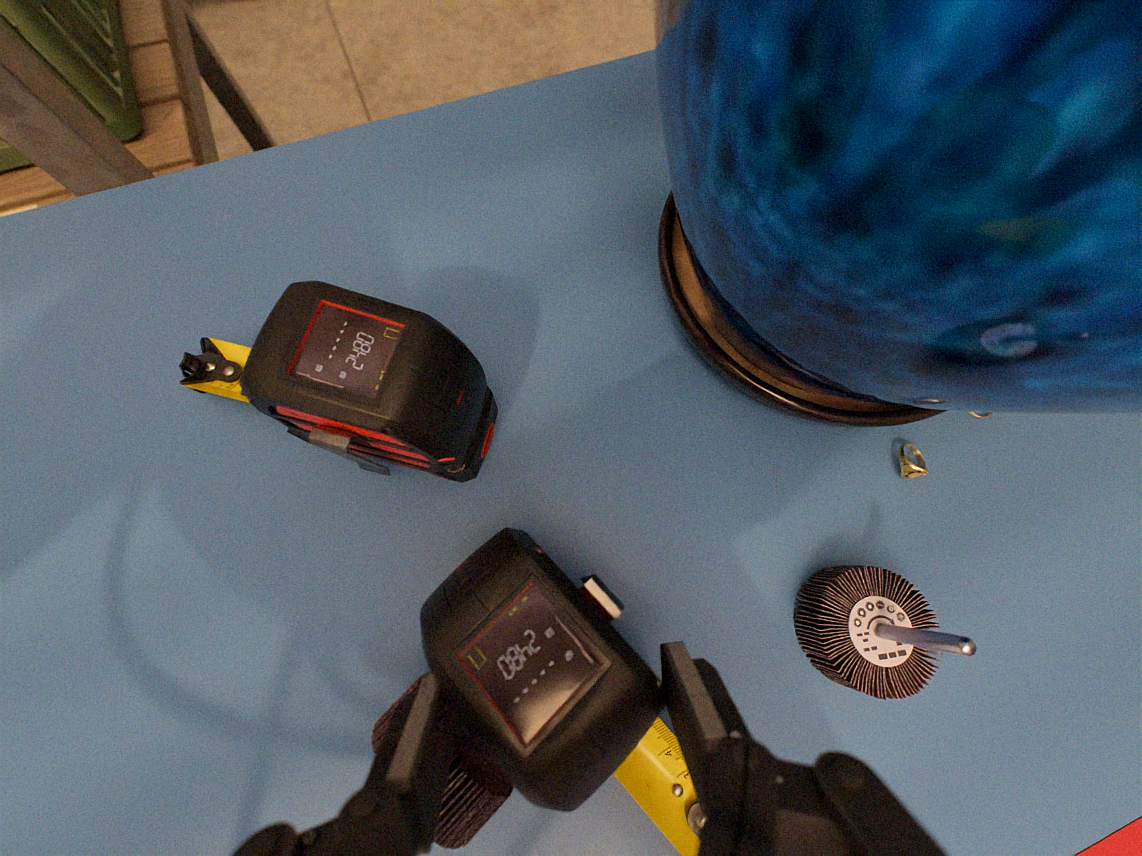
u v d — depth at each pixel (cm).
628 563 21.0
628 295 25.2
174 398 22.6
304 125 123.6
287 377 14.2
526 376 23.6
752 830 8.4
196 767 18.1
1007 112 6.1
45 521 20.7
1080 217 6.5
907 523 21.9
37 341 23.3
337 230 25.9
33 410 22.2
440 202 26.7
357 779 18.1
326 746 18.4
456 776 14.1
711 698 12.1
